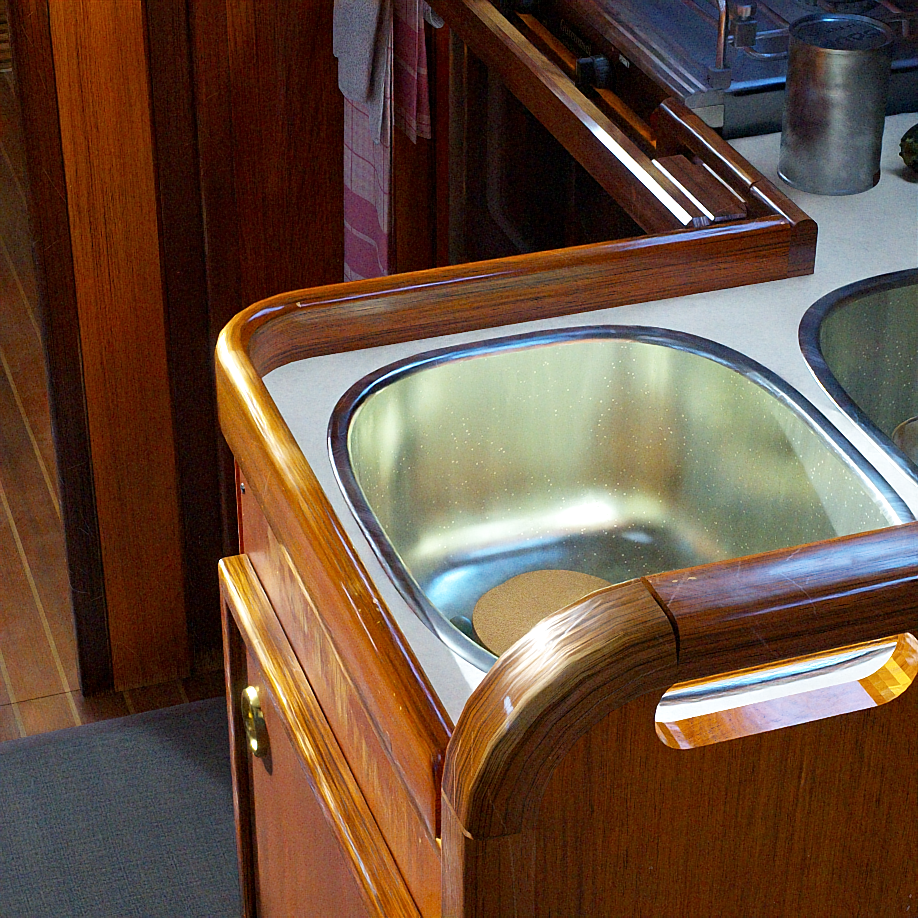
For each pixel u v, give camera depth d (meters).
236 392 1.291
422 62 2.076
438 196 2.239
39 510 2.895
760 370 1.386
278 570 1.300
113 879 2.301
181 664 2.582
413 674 1.057
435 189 2.233
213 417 2.431
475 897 0.977
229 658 1.393
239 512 1.389
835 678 1.125
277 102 2.277
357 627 1.102
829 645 0.969
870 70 1.560
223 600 1.375
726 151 1.569
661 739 0.986
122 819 2.380
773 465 1.383
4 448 3.024
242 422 1.284
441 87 2.178
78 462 2.400
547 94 1.701
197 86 2.222
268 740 1.352
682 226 1.501
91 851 2.337
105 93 2.199
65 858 2.328
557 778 0.971
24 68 2.159
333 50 2.175
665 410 1.444
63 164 2.224
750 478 1.410
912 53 1.763
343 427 1.326
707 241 1.460
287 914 1.393
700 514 1.457
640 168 1.563
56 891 2.286
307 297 1.384
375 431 1.379
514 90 1.770
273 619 1.322
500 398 1.429
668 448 1.455
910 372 1.530
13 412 3.105
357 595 1.113
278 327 1.377
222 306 2.354
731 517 1.436
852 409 1.346
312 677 1.261
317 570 1.164
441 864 1.009
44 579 2.763
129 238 2.287
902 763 1.041
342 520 1.245
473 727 0.956
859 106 1.572
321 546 1.155
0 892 2.284
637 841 1.008
